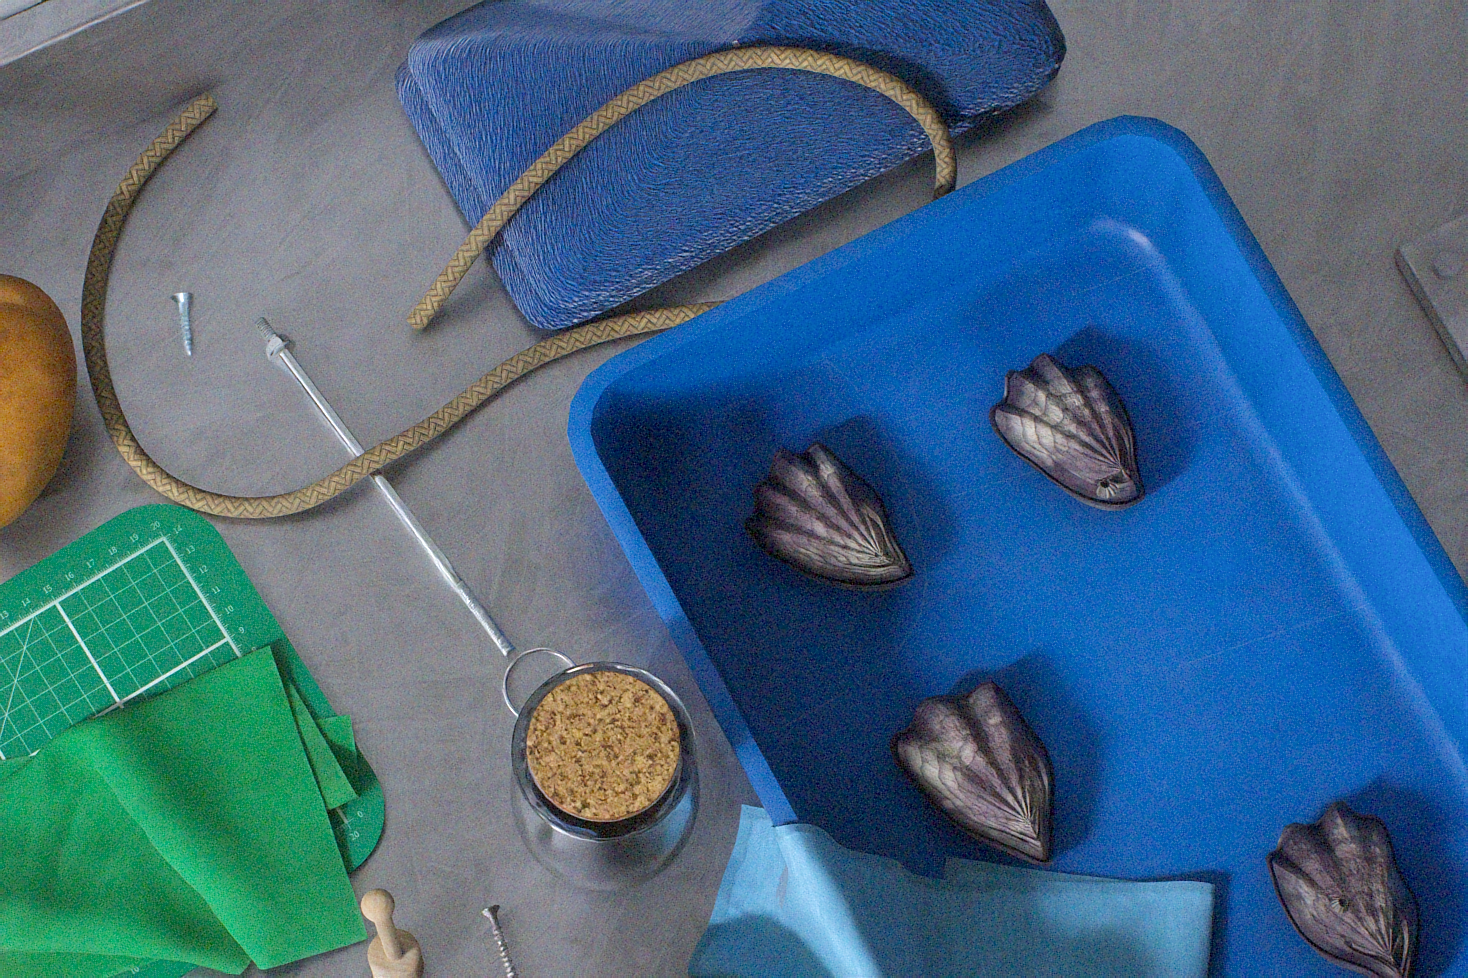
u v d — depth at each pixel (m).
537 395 1.653
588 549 1.635
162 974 1.581
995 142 1.685
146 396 1.651
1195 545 1.633
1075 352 1.655
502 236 1.655
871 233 1.603
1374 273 1.670
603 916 1.593
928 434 1.645
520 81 1.657
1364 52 1.698
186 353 1.657
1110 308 1.661
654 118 1.654
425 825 1.602
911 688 1.615
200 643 1.619
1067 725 1.612
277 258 1.669
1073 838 1.599
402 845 1.600
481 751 1.611
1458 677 1.583
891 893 1.565
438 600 1.628
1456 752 1.605
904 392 1.650
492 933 1.591
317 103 1.688
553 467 1.644
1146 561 1.631
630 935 1.591
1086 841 1.598
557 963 1.587
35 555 1.632
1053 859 1.596
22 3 1.590
